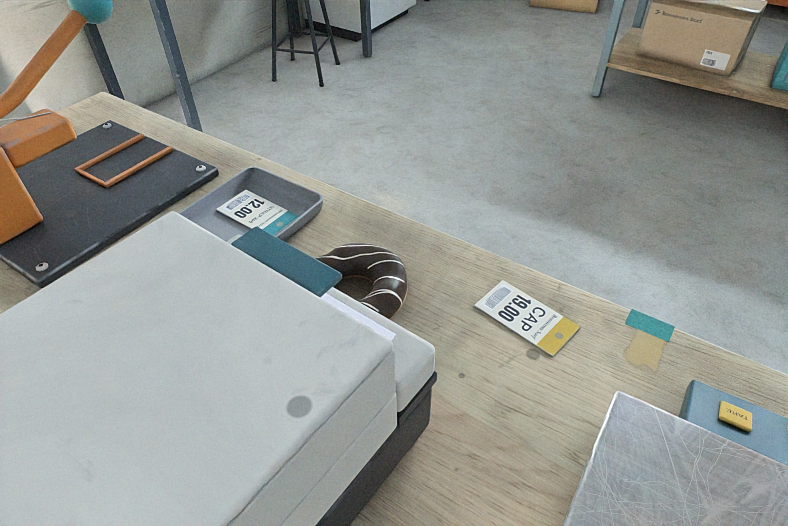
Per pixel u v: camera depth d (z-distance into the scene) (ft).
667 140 7.927
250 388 0.931
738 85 7.860
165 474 0.824
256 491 0.814
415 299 1.772
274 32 8.918
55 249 1.906
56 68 7.500
